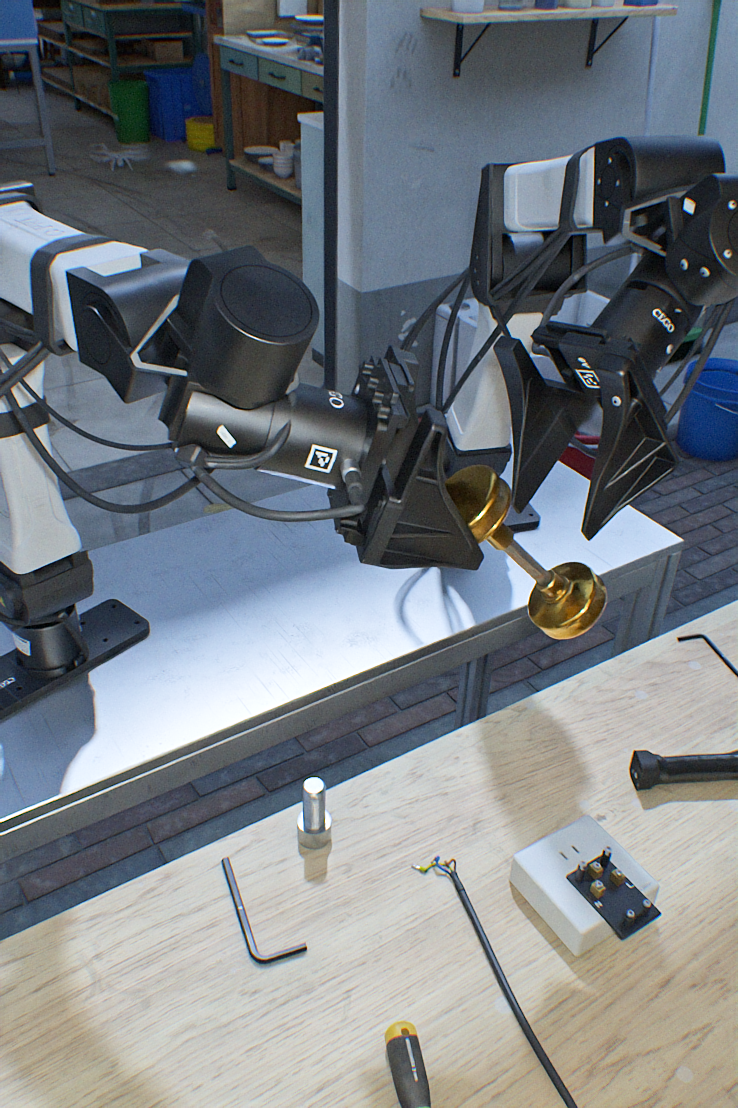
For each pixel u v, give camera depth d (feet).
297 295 1.619
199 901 2.569
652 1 9.259
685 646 3.502
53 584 2.830
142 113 21.099
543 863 2.567
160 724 2.963
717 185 1.877
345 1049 2.253
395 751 6.576
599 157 2.222
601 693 3.283
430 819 2.817
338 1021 2.308
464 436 3.475
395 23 8.508
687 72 10.644
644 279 2.097
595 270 11.428
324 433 1.793
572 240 2.897
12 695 3.003
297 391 1.799
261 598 3.500
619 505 2.102
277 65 15.437
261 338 1.536
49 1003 2.325
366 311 9.916
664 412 2.105
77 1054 2.226
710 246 1.865
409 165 9.317
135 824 6.010
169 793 6.221
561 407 2.255
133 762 2.833
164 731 2.939
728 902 2.613
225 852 2.701
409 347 3.299
